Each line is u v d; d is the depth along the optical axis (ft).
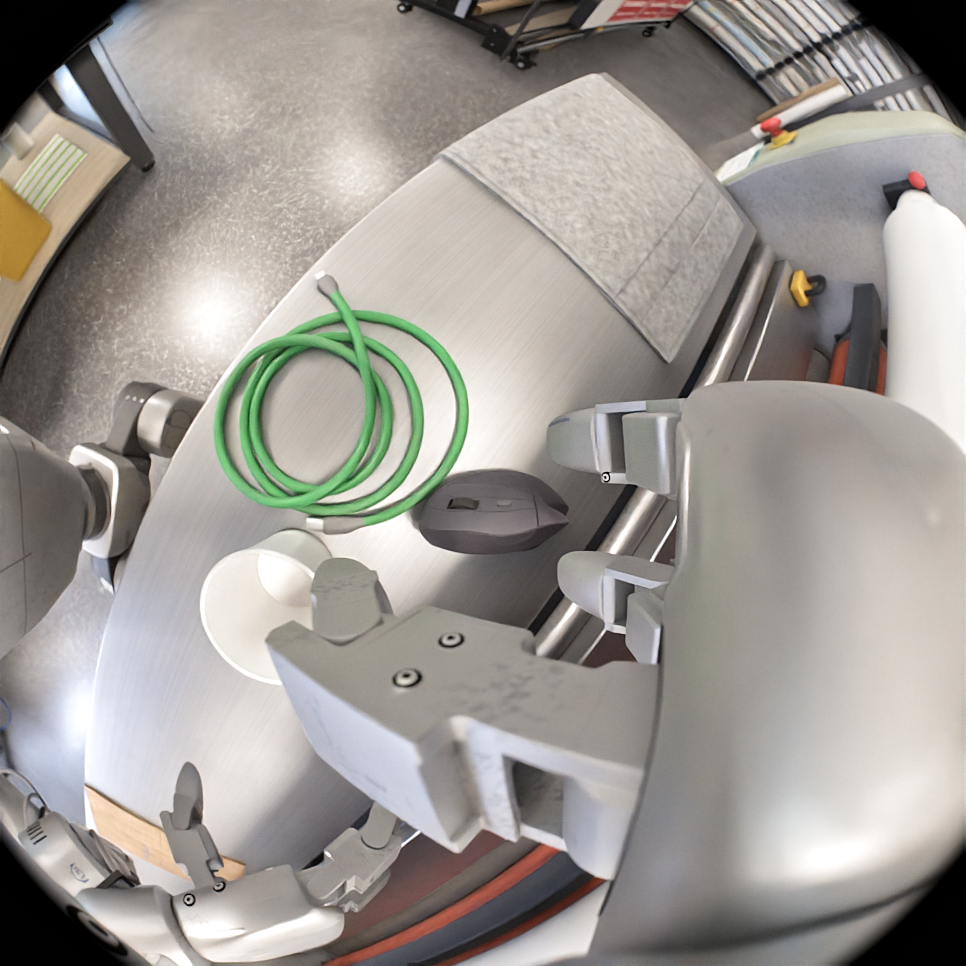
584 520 1.044
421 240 0.819
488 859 1.186
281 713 0.837
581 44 3.615
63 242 1.688
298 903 0.241
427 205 0.808
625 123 0.935
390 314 0.824
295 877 0.285
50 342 2.132
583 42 3.617
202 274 2.825
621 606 0.429
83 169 1.409
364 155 3.138
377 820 0.457
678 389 1.106
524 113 0.820
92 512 0.848
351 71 2.763
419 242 0.818
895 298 0.442
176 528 0.715
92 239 2.105
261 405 0.758
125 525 1.047
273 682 0.546
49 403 2.259
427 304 0.847
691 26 4.435
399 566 0.901
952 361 0.258
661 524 1.180
